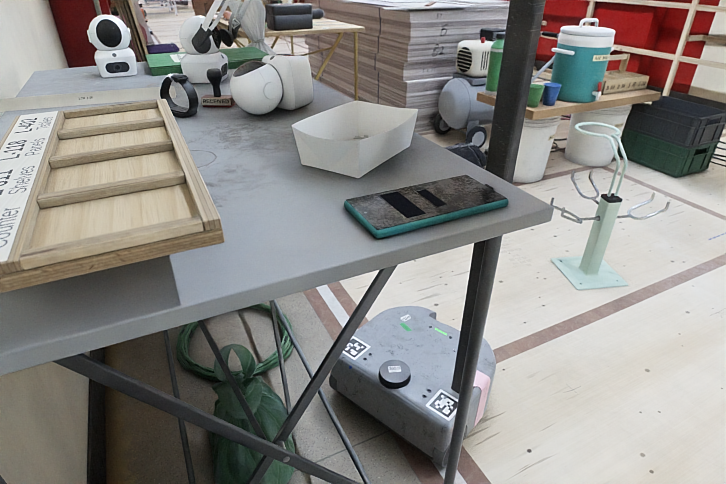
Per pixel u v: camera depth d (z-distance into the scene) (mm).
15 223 301
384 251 400
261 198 491
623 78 2341
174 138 452
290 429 659
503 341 1353
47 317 323
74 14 1993
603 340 1356
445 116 2759
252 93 713
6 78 1008
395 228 419
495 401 1165
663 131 2416
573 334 1379
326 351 1319
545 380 1224
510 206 476
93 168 406
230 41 991
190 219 306
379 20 2961
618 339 1359
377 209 447
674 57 3466
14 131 475
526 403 1159
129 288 353
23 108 809
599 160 2528
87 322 319
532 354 1307
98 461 955
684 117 2302
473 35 2870
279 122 731
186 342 1310
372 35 3077
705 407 1143
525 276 1639
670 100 2609
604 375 1238
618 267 1688
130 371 1249
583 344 1341
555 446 1053
